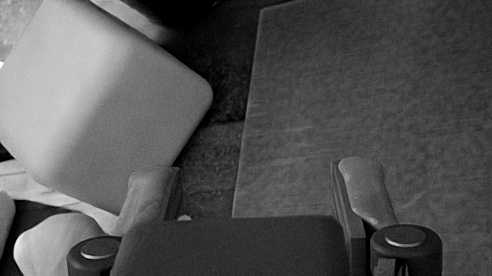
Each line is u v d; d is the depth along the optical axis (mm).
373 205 222
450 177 467
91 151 556
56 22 583
